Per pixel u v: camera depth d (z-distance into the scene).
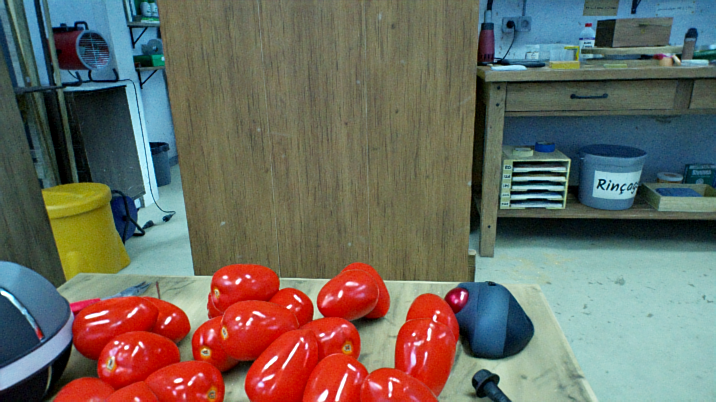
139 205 2.948
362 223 0.755
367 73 0.687
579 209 2.211
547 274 2.029
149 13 3.560
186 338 0.492
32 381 0.373
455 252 0.751
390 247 0.762
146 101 3.669
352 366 0.367
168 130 3.999
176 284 0.604
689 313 1.718
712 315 1.701
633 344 1.557
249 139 0.736
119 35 2.753
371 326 0.503
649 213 2.136
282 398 0.362
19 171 0.599
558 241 2.349
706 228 2.448
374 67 0.684
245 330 0.385
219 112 0.729
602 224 2.541
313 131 0.721
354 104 0.702
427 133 0.702
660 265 2.076
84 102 2.409
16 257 0.595
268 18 0.681
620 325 1.660
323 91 0.702
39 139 2.209
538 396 0.398
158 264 2.236
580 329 1.645
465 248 0.748
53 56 2.255
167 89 3.977
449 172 0.715
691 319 1.682
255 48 0.695
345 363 0.368
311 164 0.737
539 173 2.240
